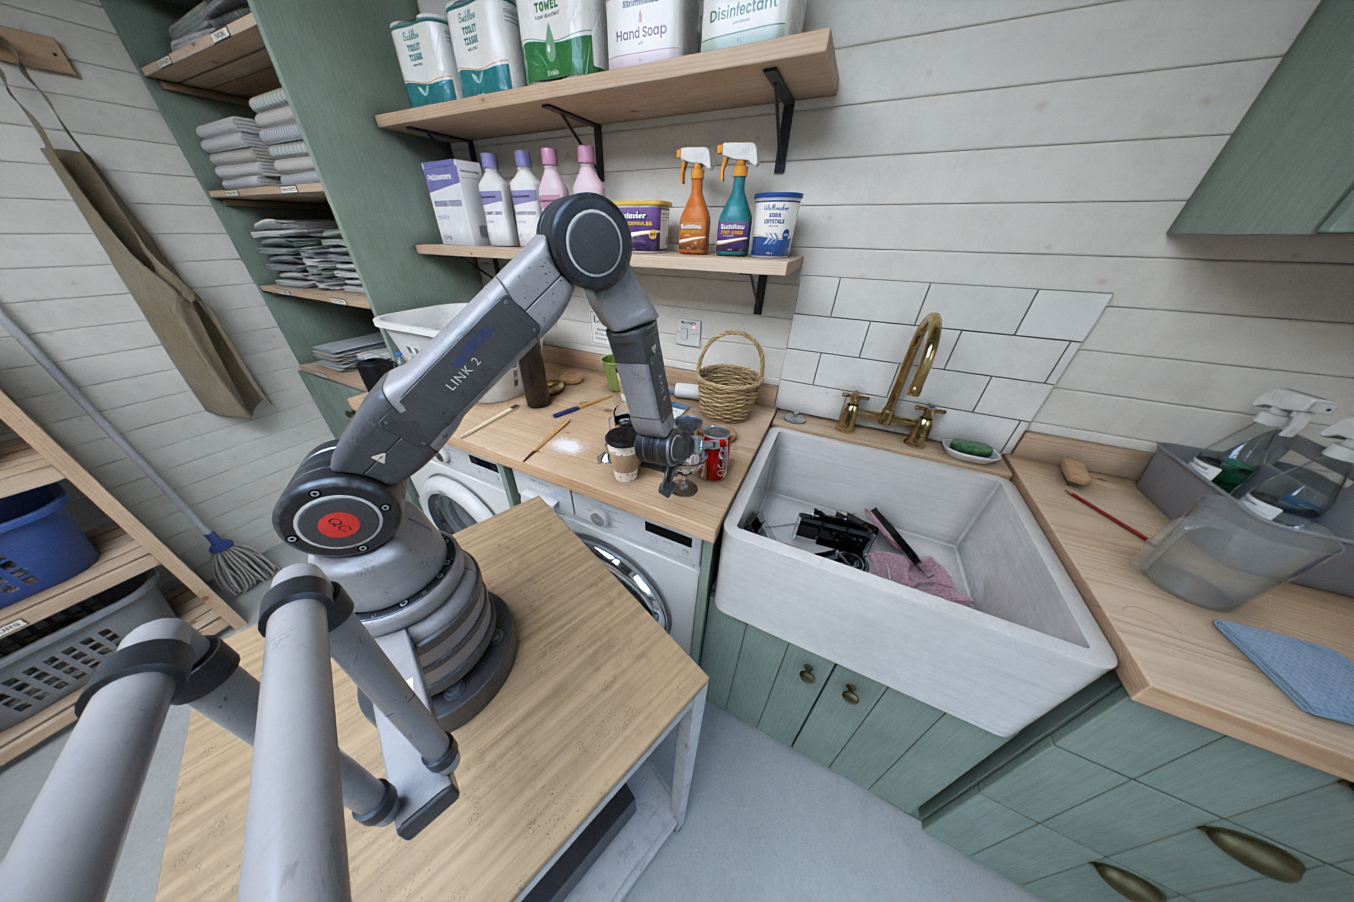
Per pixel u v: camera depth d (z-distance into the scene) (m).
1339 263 0.605
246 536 1.692
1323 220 0.439
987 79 0.673
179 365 1.346
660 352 0.443
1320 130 0.465
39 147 1.065
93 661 1.172
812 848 0.939
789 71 0.656
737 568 0.729
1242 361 0.692
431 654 0.422
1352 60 0.451
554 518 0.823
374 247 1.140
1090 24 0.598
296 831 0.083
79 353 1.203
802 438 1.034
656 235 0.926
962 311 0.835
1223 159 0.587
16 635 1.190
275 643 0.130
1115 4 0.580
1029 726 0.660
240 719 0.169
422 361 0.319
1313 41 0.502
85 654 1.203
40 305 1.124
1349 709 0.418
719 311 1.112
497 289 0.319
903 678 0.666
